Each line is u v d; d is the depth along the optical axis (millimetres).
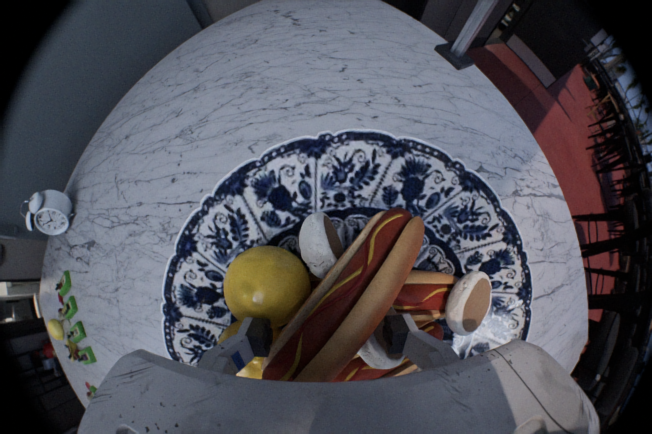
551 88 1116
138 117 221
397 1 547
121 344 188
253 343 91
